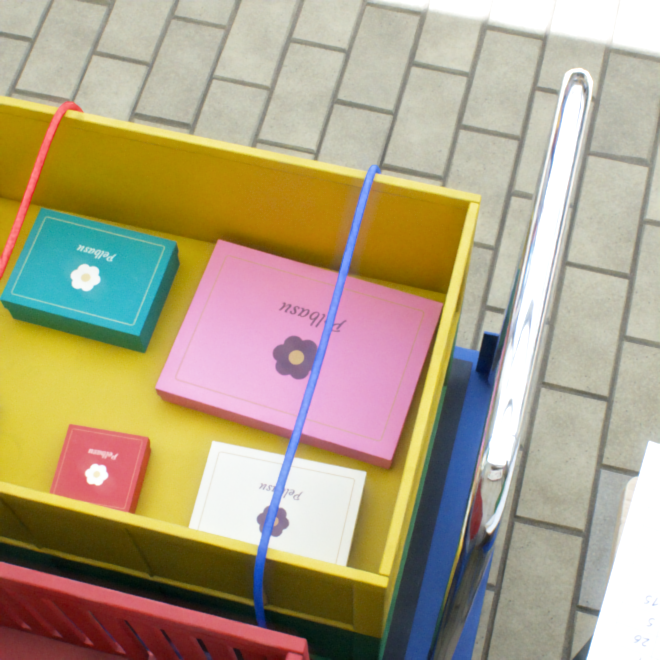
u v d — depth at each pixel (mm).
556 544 1653
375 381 1315
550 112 1945
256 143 1936
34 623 917
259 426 1316
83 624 864
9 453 1325
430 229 1278
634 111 1944
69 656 961
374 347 1332
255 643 764
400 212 1263
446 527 1517
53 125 1245
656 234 1850
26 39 2029
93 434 1295
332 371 1321
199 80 1983
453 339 1375
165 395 1326
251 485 1253
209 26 2034
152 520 1080
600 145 1919
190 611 770
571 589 1627
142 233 1379
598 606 1617
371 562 1268
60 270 1361
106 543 1192
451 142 1928
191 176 1304
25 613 885
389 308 1351
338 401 1306
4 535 1278
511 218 1866
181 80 1983
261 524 1236
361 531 1282
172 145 1258
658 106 1948
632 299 1805
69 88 1980
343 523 1235
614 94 1958
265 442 1326
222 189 1312
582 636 1601
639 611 894
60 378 1361
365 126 1940
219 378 1320
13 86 1990
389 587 1116
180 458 1320
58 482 1273
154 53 2012
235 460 1264
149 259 1365
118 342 1365
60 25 2034
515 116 1943
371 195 1248
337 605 1180
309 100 1963
